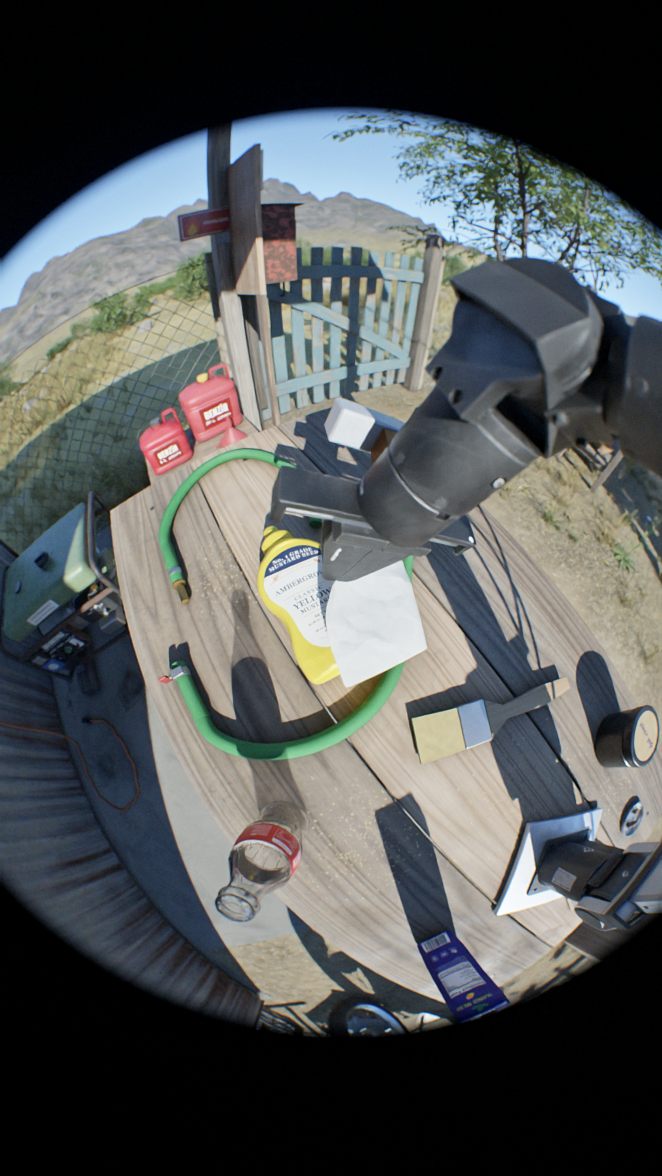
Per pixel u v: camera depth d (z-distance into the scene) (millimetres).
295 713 279
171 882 521
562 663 305
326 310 1226
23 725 529
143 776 764
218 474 445
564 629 329
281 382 1529
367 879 184
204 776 235
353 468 455
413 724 265
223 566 360
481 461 103
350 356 1626
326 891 174
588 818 182
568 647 316
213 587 345
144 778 761
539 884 141
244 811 220
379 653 261
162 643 305
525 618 337
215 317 944
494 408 95
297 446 486
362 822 221
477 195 466
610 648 1077
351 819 223
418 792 238
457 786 239
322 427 513
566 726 263
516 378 65
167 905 436
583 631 327
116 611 911
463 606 344
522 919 116
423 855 198
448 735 257
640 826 146
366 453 476
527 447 94
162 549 351
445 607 344
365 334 1499
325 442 489
